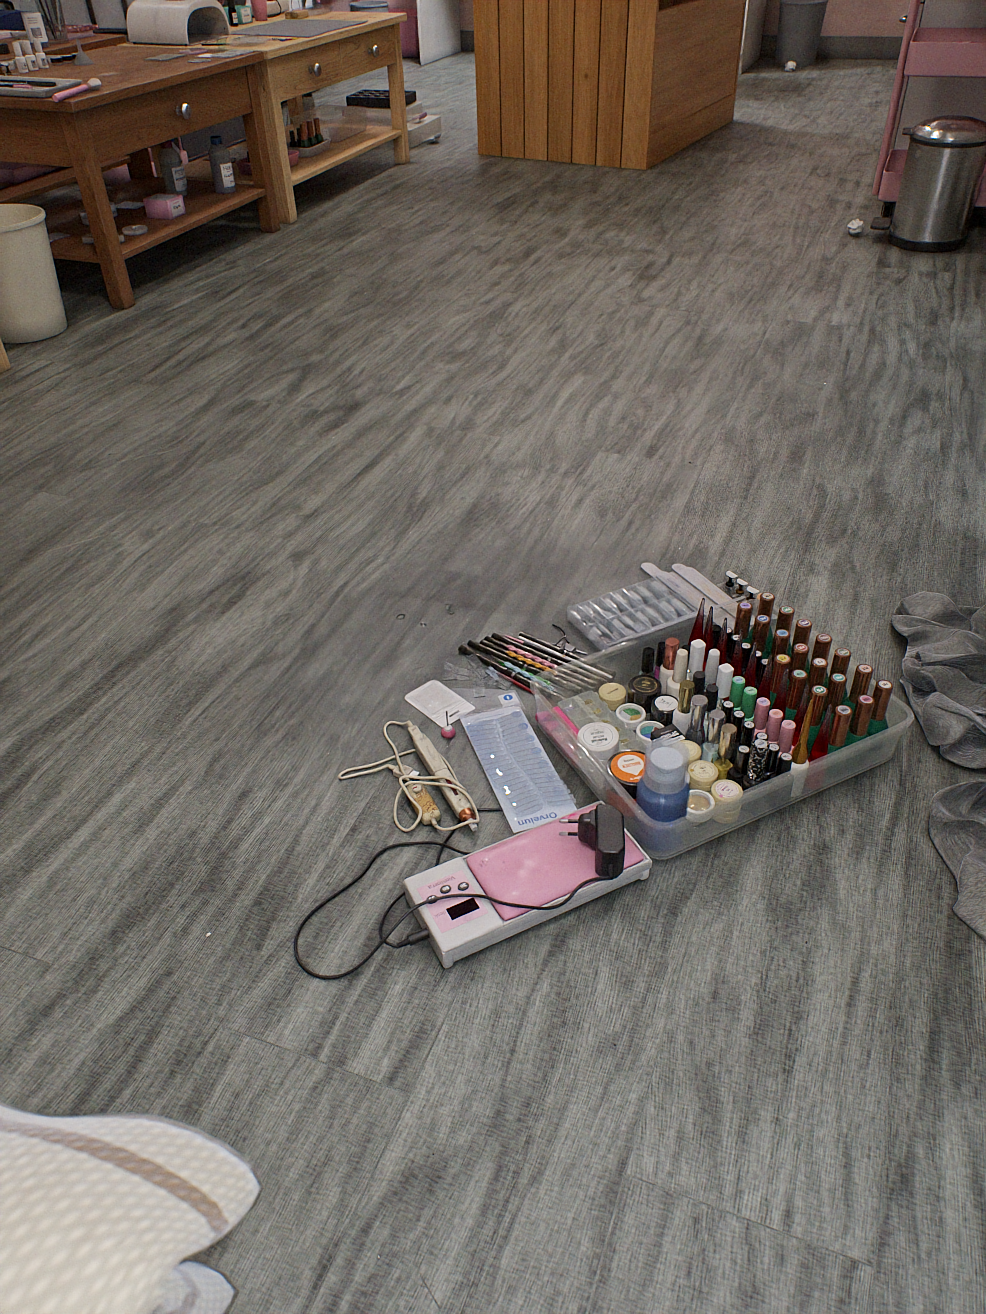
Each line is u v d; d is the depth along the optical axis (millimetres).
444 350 2190
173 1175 378
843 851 1047
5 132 2277
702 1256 746
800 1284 730
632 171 3447
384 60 3347
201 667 1321
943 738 1142
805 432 1828
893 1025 890
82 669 1323
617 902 1002
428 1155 809
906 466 1714
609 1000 915
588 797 1117
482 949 962
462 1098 845
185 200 2791
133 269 2699
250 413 1952
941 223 2599
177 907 1011
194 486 1720
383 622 1391
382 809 1110
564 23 3322
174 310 2431
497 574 1480
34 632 1392
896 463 1724
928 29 2767
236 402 1995
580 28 3307
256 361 2164
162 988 937
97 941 981
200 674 1309
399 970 946
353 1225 769
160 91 2414
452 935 937
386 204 3181
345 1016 909
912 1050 871
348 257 2745
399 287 2535
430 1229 765
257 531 1595
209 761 1178
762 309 2342
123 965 958
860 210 2983
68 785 1152
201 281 2607
